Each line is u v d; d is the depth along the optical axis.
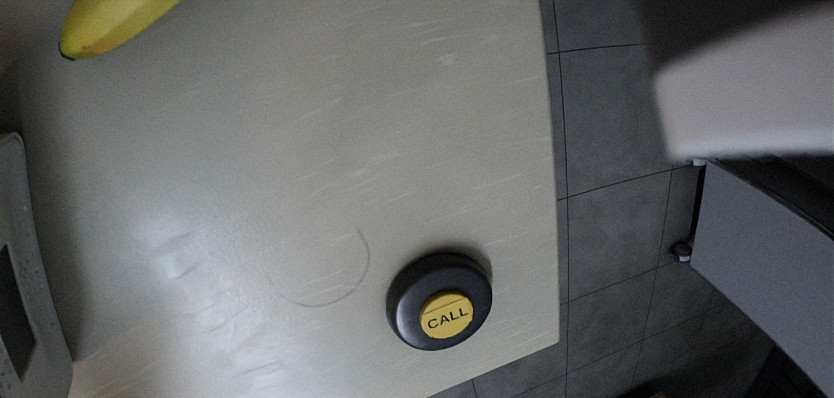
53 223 0.122
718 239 1.096
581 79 0.794
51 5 0.058
